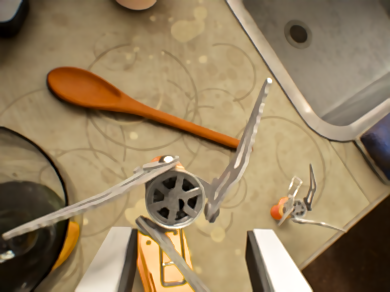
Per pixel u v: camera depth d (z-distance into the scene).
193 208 0.122
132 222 0.369
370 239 1.518
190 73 0.429
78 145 0.371
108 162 0.376
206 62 0.438
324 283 1.409
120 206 0.369
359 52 0.793
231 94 0.438
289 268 0.106
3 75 0.366
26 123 0.361
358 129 0.480
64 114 0.374
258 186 0.420
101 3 0.416
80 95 0.375
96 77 0.382
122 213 0.368
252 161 0.426
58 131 0.368
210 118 0.423
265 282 0.103
